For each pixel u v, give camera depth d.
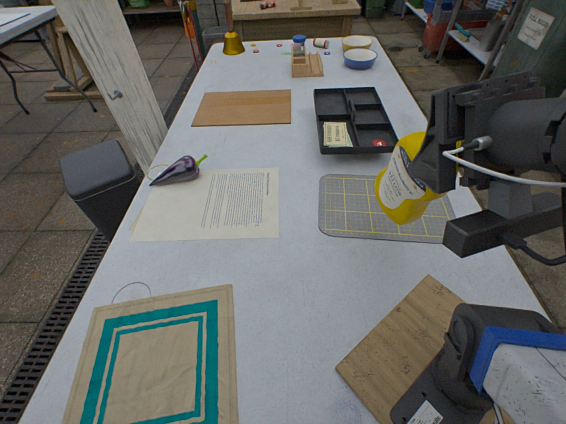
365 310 0.439
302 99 0.902
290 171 0.669
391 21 3.714
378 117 0.730
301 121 0.815
